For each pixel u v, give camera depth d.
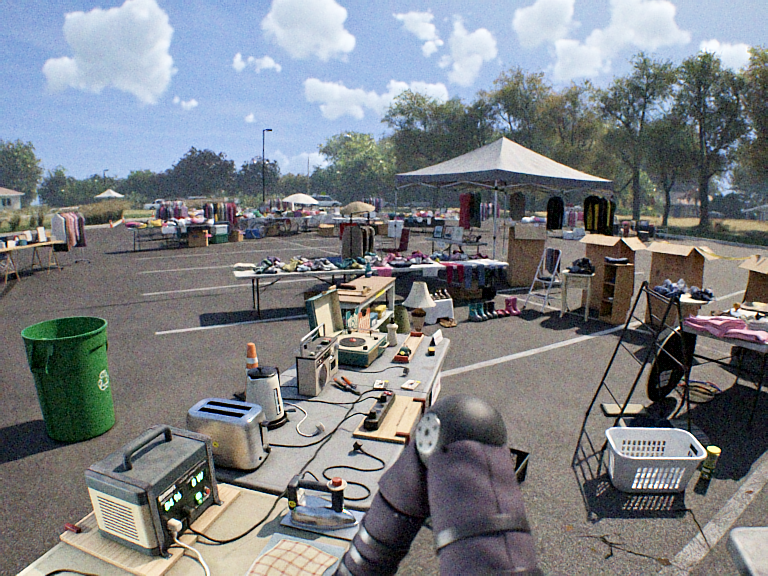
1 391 3.528
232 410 1.523
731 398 3.590
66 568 0.952
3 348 4.652
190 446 1.203
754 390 3.716
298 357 2.089
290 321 6.221
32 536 1.899
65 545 1.031
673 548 1.928
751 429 3.010
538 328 5.969
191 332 5.608
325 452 1.632
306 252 13.961
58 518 2.072
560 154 41.589
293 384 2.248
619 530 2.119
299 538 1.144
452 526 0.397
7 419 3.051
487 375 4.363
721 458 2.675
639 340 5.391
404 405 2.001
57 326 3.145
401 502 0.505
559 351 5.037
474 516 0.394
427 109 48.462
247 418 1.474
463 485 0.417
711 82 31.225
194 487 1.179
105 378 3.046
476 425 0.458
